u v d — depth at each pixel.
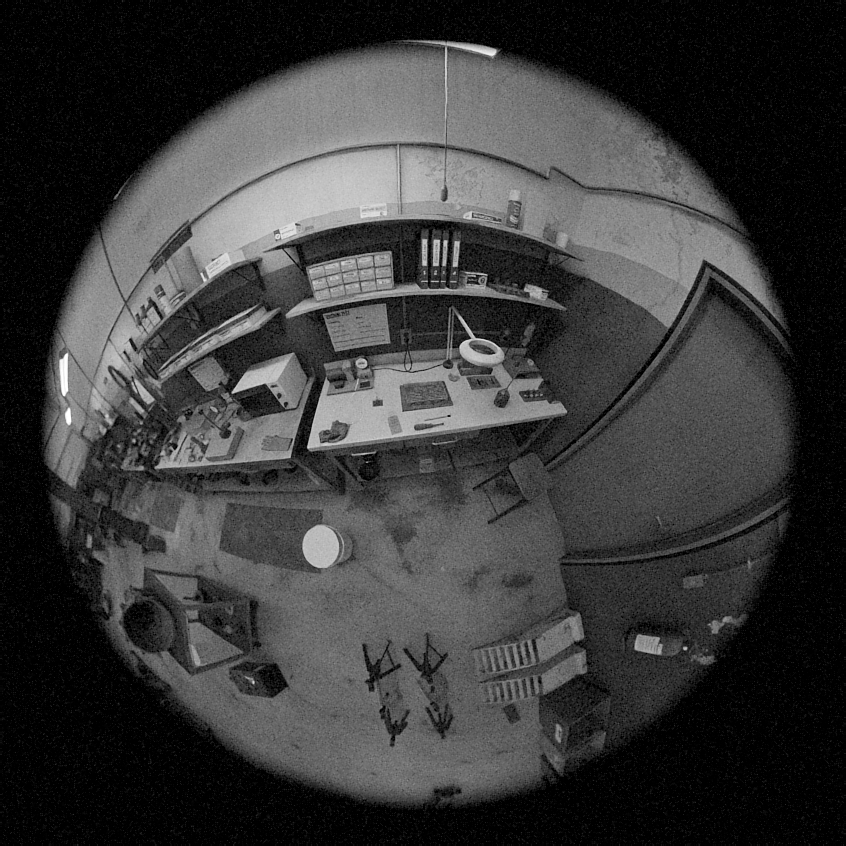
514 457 1.637
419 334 1.095
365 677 0.564
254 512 1.331
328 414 0.972
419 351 1.217
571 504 1.186
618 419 0.757
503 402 0.961
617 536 0.687
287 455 0.806
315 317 0.878
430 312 1.006
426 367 1.224
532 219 0.439
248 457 0.783
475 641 0.791
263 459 0.783
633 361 0.525
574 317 0.837
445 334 1.151
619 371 0.626
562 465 1.313
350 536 1.326
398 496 1.559
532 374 1.137
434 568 1.191
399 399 1.037
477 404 1.017
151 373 0.512
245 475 1.370
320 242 0.552
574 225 0.480
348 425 0.925
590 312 0.705
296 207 0.363
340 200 0.406
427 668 0.547
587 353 0.822
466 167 0.321
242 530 1.190
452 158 0.282
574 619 0.628
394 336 1.107
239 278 0.516
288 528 1.296
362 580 1.111
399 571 1.174
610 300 0.543
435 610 0.980
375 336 1.076
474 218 0.464
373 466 1.460
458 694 0.463
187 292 0.308
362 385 1.084
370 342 1.104
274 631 0.673
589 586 0.710
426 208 0.509
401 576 1.149
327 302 0.643
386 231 0.586
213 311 0.568
